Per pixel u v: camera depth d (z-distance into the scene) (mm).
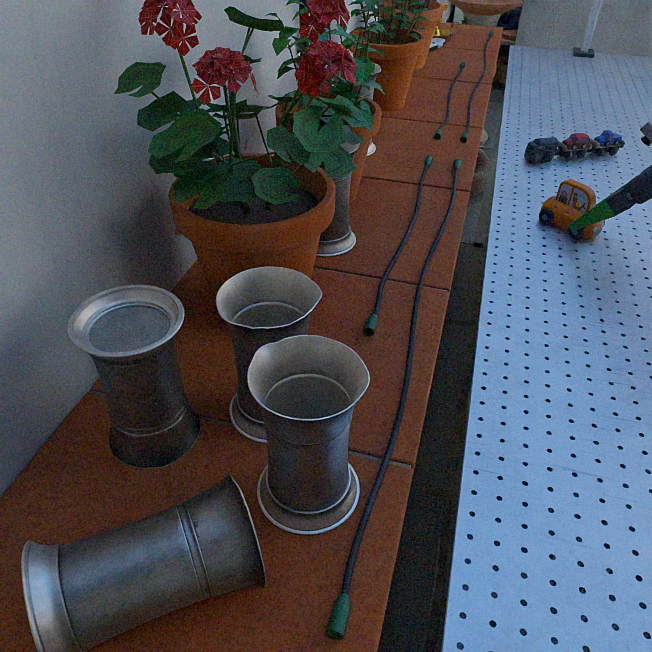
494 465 613
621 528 559
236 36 770
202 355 635
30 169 462
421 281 736
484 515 568
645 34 2044
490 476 603
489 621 491
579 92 1527
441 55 1526
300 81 493
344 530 477
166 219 681
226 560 388
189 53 661
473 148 1069
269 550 463
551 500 582
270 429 421
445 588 1253
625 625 490
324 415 487
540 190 1097
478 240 2280
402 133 1120
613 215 860
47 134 473
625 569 527
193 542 386
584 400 686
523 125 1345
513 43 3508
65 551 380
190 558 382
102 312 482
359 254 793
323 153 550
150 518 404
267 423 420
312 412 489
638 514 571
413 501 1416
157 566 377
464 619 492
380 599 434
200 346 647
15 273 468
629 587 515
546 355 745
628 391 698
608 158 1211
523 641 479
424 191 937
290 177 540
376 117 818
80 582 364
